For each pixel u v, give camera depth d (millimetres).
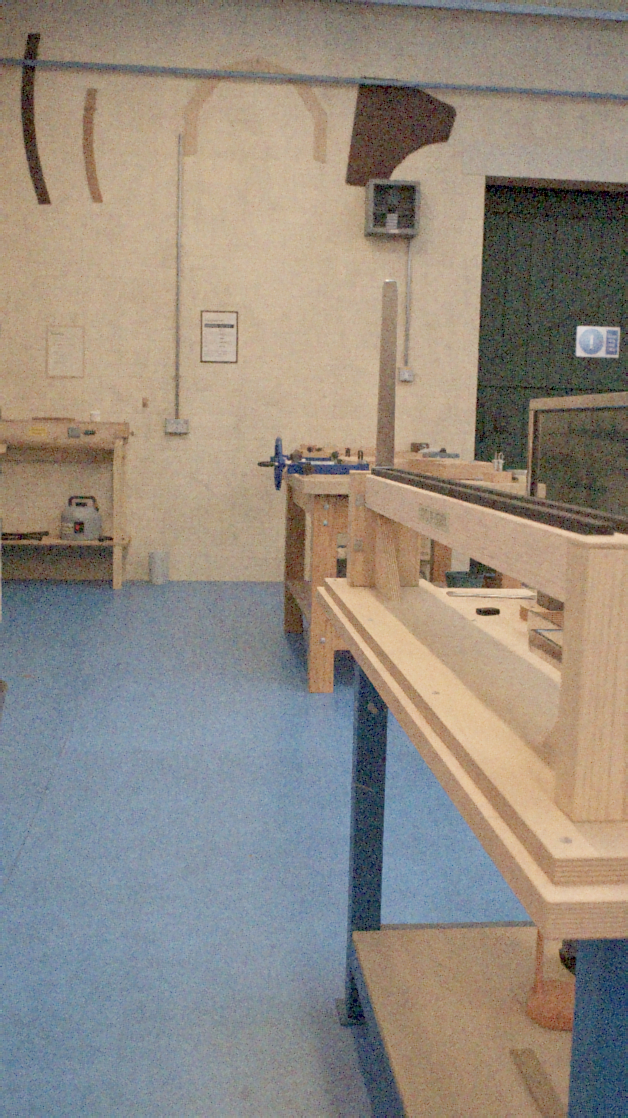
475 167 6884
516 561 906
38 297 6714
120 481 6494
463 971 1687
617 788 705
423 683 1086
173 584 6822
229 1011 1856
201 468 6941
